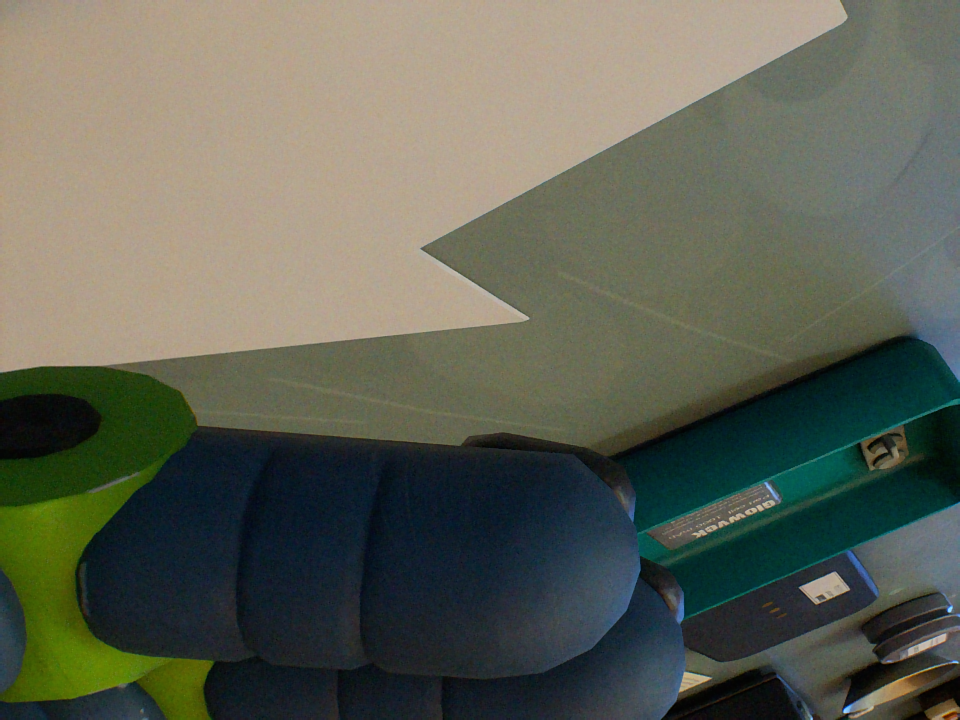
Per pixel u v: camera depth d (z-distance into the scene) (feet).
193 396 0.611
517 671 0.198
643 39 0.498
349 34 0.436
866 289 0.802
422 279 0.590
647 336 0.742
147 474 0.187
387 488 0.192
